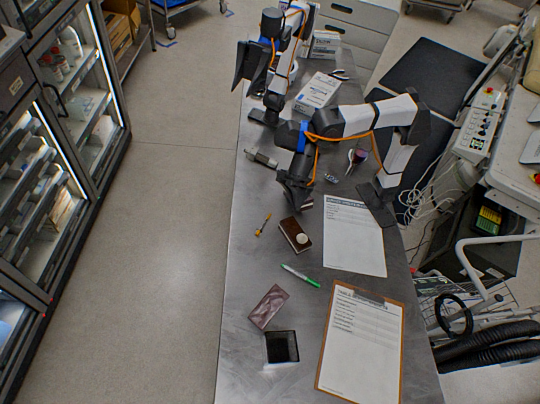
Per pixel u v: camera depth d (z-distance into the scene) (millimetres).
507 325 1071
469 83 3464
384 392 797
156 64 2926
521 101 1866
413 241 2164
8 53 958
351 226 1082
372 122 757
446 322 1102
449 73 3532
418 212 2319
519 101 1863
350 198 1155
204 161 2326
